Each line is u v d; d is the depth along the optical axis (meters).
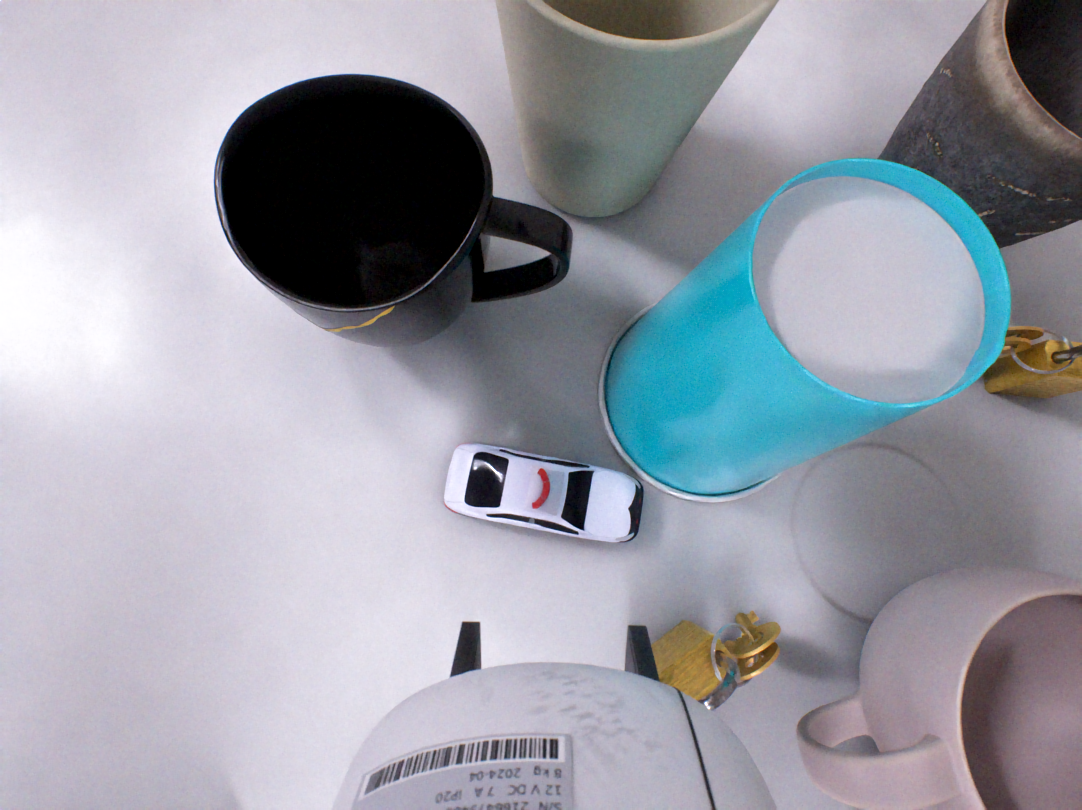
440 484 0.218
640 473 0.219
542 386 0.229
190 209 0.238
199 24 0.257
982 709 0.204
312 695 0.200
